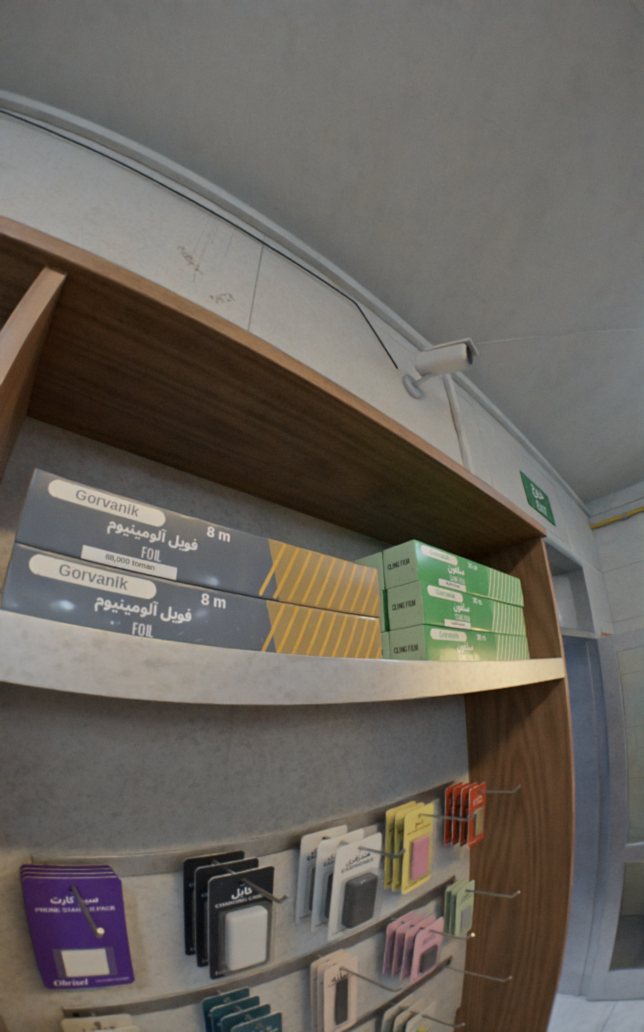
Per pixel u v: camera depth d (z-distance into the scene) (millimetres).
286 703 245
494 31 397
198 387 359
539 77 479
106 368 325
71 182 496
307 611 326
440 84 548
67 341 289
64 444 393
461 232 921
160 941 254
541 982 357
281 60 507
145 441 431
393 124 656
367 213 887
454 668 383
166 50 445
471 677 400
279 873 376
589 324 1165
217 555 287
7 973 136
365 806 496
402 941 390
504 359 1364
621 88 430
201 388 360
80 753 304
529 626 688
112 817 296
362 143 706
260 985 281
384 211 880
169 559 261
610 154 612
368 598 379
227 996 238
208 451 455
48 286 216
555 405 1585
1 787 240
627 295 1021
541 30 362
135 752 340
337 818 460
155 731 362
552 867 480
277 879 371
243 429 421
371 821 486
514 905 489
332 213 888
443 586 480
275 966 303
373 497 568
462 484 536
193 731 389
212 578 278
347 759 508
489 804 620
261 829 389
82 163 523
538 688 637
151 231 597
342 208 874
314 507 593
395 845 458
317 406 391
